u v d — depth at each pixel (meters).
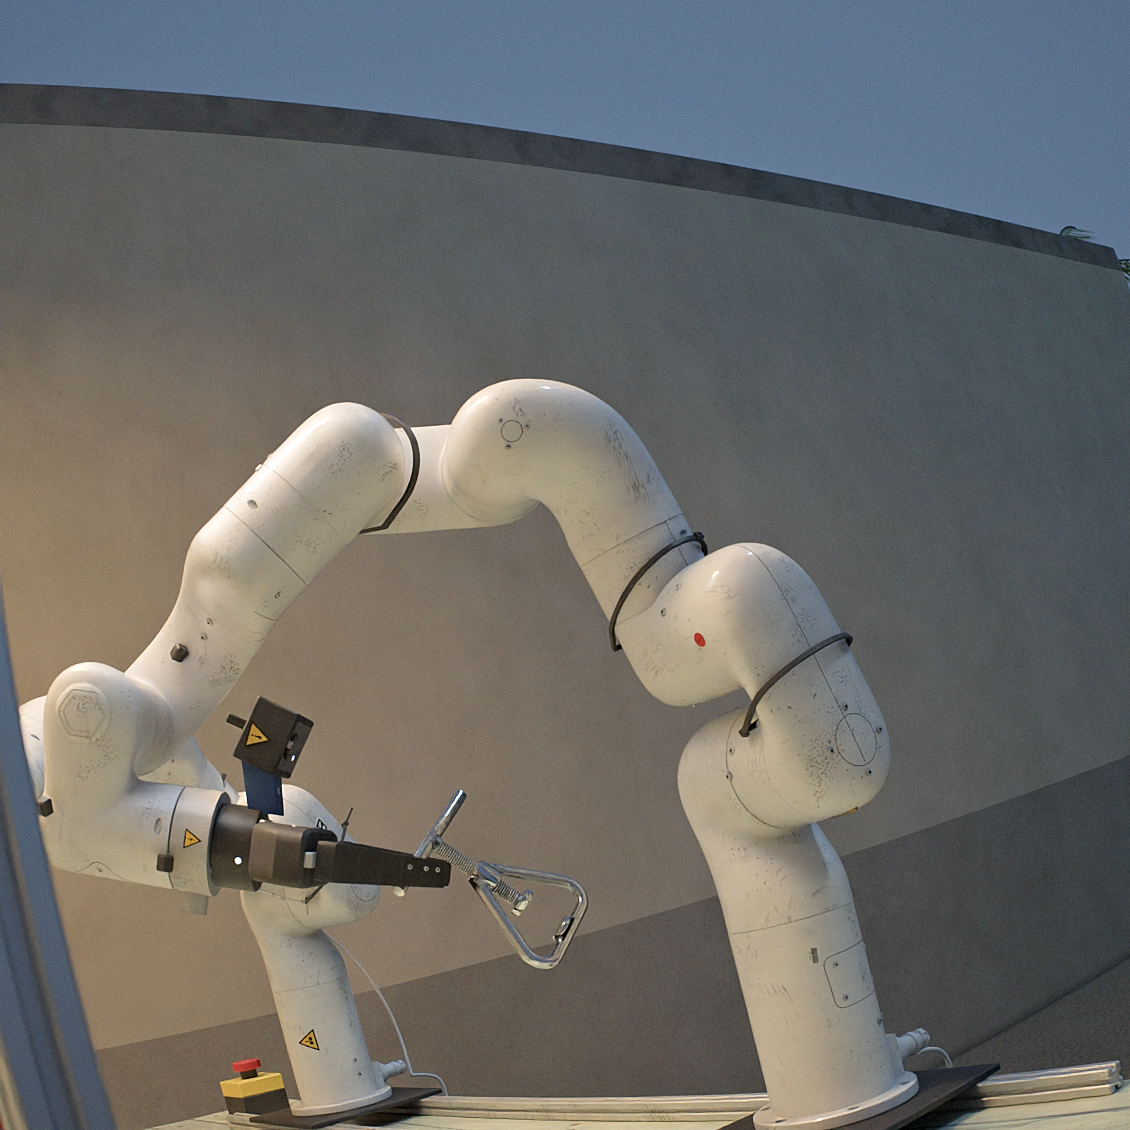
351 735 3.832
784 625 0.903
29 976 0.240
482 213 4.743
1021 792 5.502
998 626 5.742
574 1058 3.904
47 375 3.606
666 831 4.368
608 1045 3.986
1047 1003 5.222
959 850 5.164
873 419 5.662
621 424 0.973
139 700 0.918
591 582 0.997
